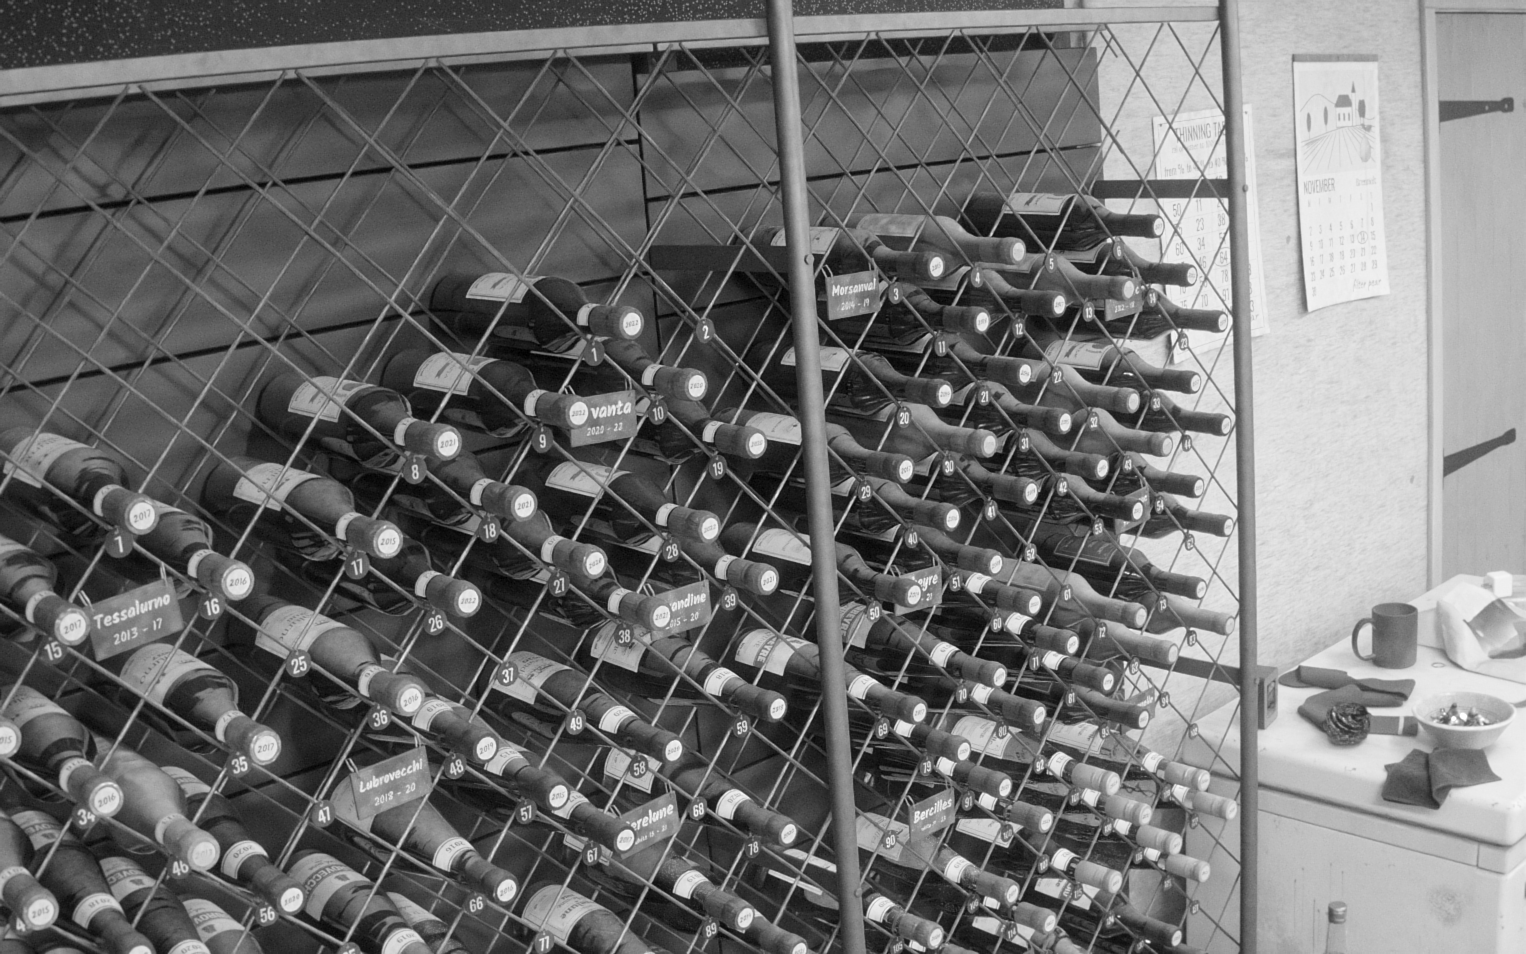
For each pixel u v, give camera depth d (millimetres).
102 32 1552
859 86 2120
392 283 1747
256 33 1661
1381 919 2539
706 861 2094
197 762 1655
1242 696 2503
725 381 2072
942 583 2120
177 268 1584
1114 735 2307
